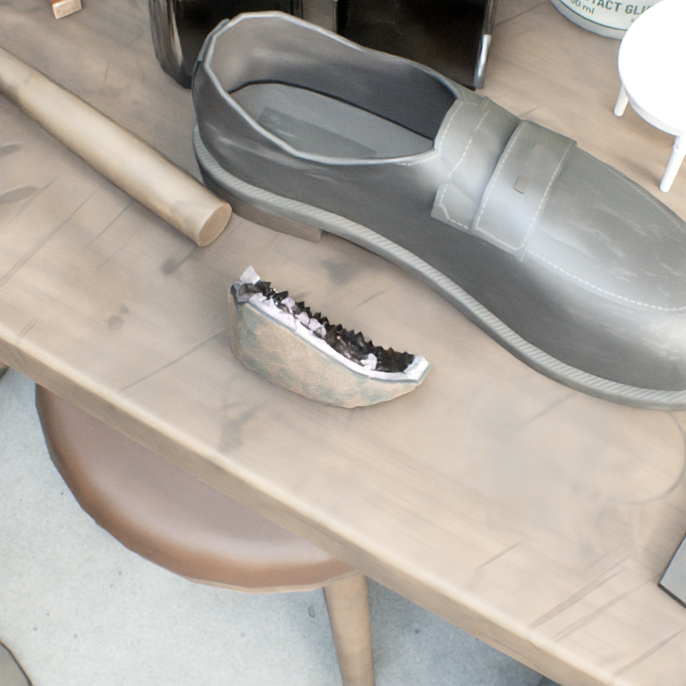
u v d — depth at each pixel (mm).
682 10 642
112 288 636
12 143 673
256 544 804
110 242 648
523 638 568
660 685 555
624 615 569
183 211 630
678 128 611
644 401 602
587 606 571
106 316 629
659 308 573
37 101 657
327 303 635
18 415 1276
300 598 1201
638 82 620
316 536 608
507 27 713
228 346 624
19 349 626
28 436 1266
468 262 601
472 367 621
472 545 582
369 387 585
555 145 593
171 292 636
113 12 713
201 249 647
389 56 607
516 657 596
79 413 840
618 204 587
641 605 571
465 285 619
